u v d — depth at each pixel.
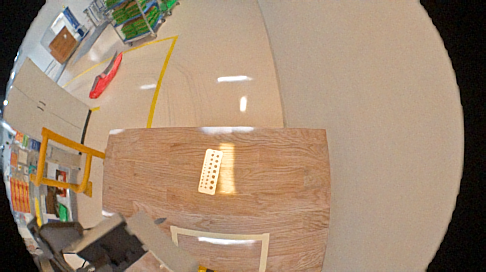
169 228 0.474
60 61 2.583
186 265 0.115
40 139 0.651
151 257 0.433
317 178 0.501
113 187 0.523
